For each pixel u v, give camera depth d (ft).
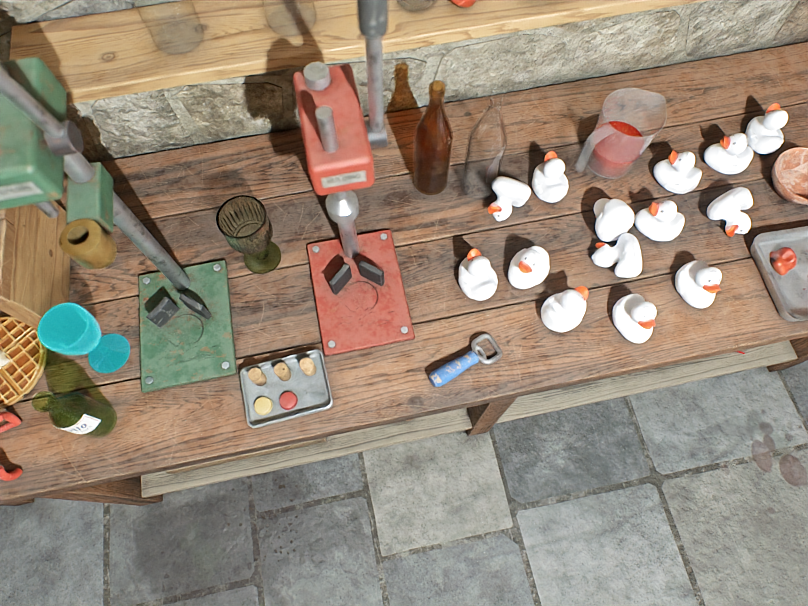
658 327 3.368
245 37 2.808
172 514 5.616
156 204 3.738
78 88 2.690
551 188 3.577
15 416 3.124
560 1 2.885
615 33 3.802
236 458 5.180
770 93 4.055
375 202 3.730
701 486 5.670
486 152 3.876
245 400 3.160
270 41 2.796
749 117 3.975
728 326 3.367
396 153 3.880
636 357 3.297
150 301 3.420
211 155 3.889
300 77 2.196
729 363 5.652
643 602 5.275
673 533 5.507
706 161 3.766
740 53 4.209
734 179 3.773
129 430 3.160
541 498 5.644
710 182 3.766
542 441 5.860
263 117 3.848
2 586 5.379
